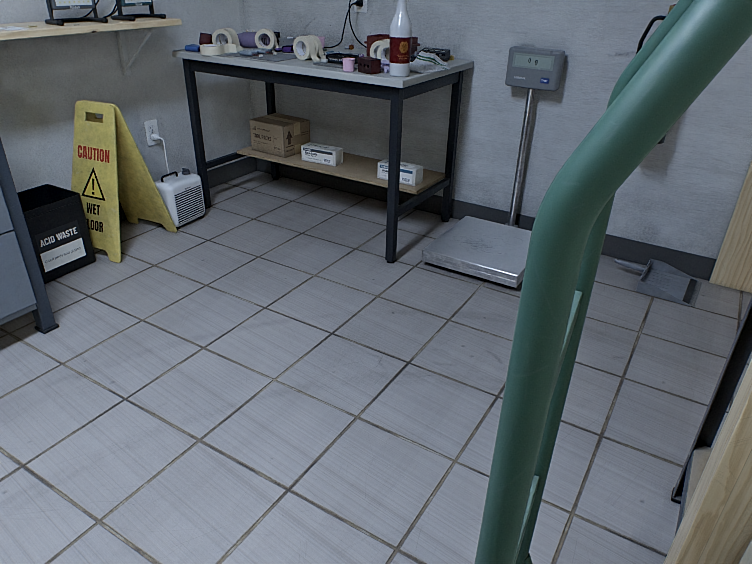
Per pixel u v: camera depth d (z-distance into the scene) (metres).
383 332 1.979
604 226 0.572
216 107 3.070
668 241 2.396
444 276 2.349
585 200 0.241
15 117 2.211
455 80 2.485
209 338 1.920
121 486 1.371
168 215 2.589
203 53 2.446
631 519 1.325
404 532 1.280
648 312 2.142
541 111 2.452
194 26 2.806
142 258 2.422
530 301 0.271
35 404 1.614
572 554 1.241
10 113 2.192
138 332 1.941
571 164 0.243
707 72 0.215
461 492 1.382
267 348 1.879
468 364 1.832
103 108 2.246
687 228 2.336
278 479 1.403
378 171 2.644
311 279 2.298
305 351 1.870
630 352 1.911
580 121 2.385
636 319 2.095
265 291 2.205
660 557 1.239
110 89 2.519
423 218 2.886
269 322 2.016
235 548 1.234
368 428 1.567
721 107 2.103
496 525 0.346
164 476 1.402
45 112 2.304
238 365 1.796
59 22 2.032
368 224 2.801
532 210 2.658
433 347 1.910
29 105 2.244
